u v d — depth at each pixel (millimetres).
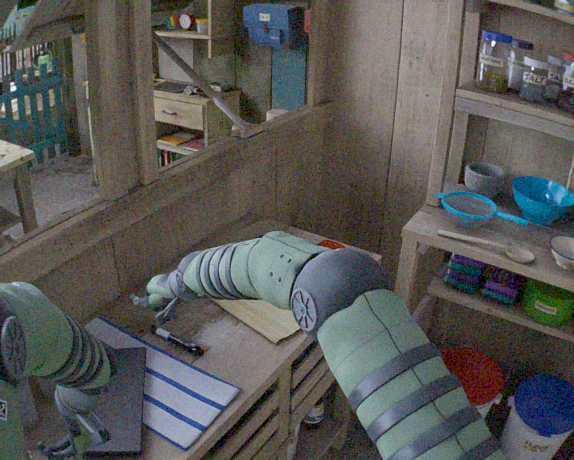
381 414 435
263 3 2827
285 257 567
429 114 1749
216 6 2801
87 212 1101
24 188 2412
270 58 2965
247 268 623
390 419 428
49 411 922
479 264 1674
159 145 3310
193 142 3316
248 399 1006
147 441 889
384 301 484
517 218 1390
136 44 1059
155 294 960
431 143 1791
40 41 1490
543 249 1370
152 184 1236
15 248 959
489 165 1652
